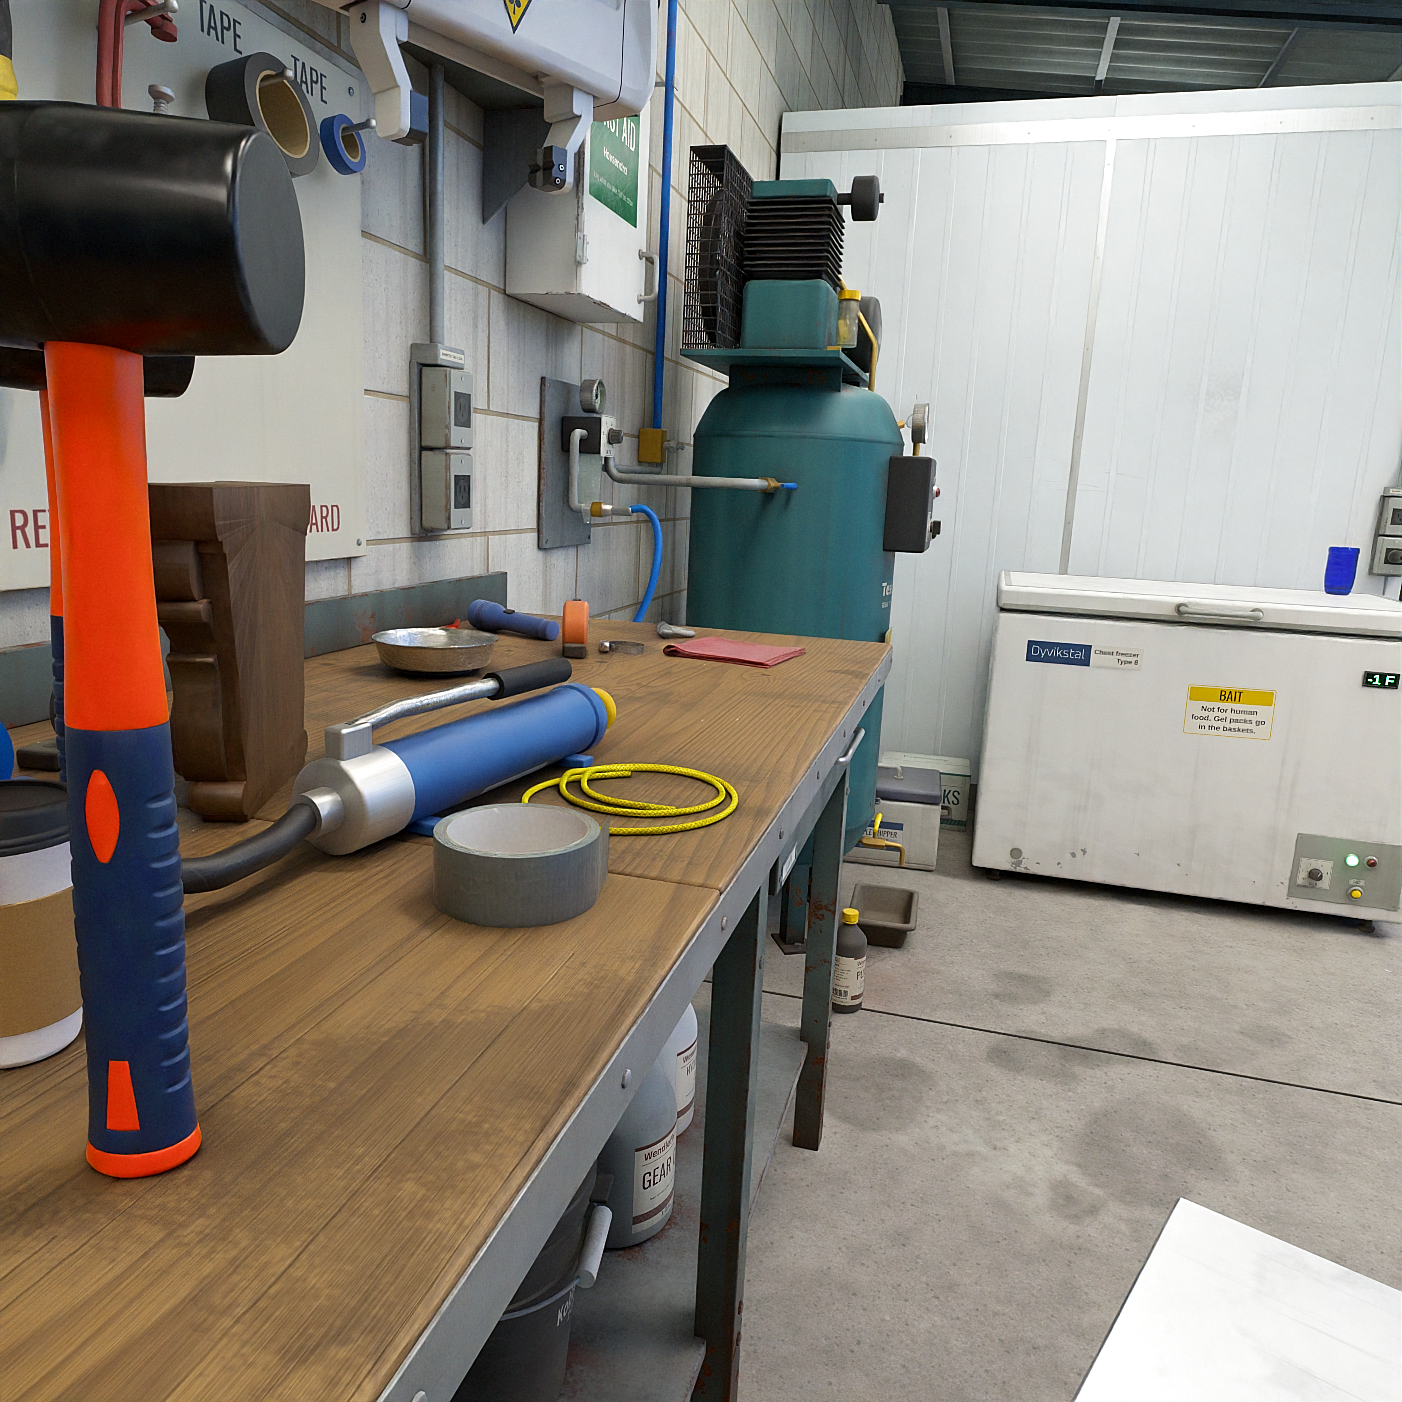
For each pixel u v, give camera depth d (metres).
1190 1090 2.020
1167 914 2.877
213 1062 0.424
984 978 2.447
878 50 5.590
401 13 0.428
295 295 0.331
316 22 1.244
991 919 2.789
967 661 3.654
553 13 0.479
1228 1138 1.872
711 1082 1.079
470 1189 0.356
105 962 0.338
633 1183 1.243
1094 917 2.833
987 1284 1.500
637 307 1.989
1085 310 3.359
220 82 1.033
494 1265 0.344
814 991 1.731
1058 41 5.934
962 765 3.576
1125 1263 1.554
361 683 1.174
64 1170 0.356
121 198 0.276
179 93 1.037
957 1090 1.984
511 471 1.855
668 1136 1.269
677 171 2.576
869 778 2.551
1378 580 3.262
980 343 3.463
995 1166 1.764
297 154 1.104
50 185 0.274
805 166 3.518
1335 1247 1.608
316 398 1.288
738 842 0.711
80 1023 0.436
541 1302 0.954
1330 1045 2.213
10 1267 0.313
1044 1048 2.149
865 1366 1.351
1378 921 2.895
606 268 1.820
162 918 0.343
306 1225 0.335
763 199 2.216
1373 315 3.145
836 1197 1.669
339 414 1.336
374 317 1.413
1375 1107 1.990
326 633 1.341
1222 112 3.163
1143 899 2.977
